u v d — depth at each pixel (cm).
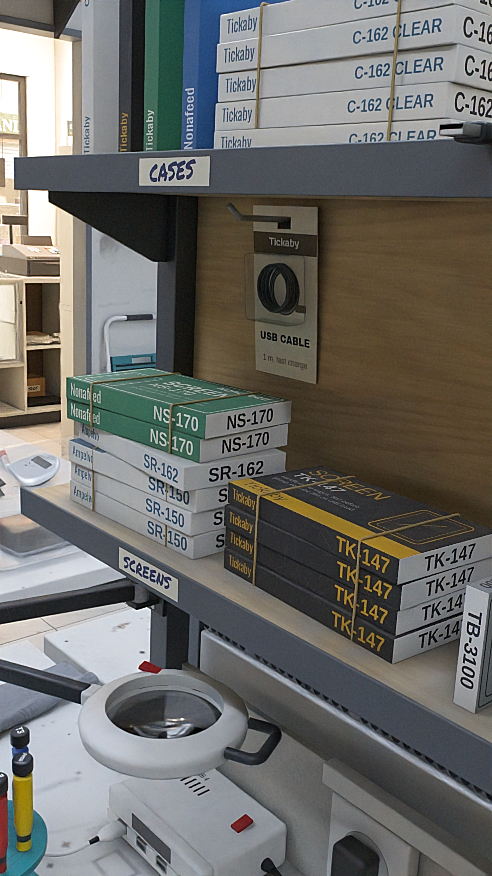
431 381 62.4
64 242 432.4
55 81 684.5
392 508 57.2
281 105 51.1
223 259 78.2
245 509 60.0
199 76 56.6
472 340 59.4
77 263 405.7
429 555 50.1
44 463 185.8
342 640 52.7
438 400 62.2
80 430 74.7
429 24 43.1
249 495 59.5
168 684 73.9
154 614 90.1
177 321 81.3
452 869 64.6
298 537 55.7
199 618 59.2
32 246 561.2
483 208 57.5
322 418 71.2
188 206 79.3
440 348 61.5
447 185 39.9
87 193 73.9
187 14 56.6
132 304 422.5
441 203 59.9
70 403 73.4
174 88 60.8
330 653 51.0
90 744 65.1
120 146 64.2
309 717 82.7
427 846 66.2
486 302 58.2
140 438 67.0
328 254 68.4
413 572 49.6
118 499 70.3
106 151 67.8
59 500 75.6
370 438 67.6
